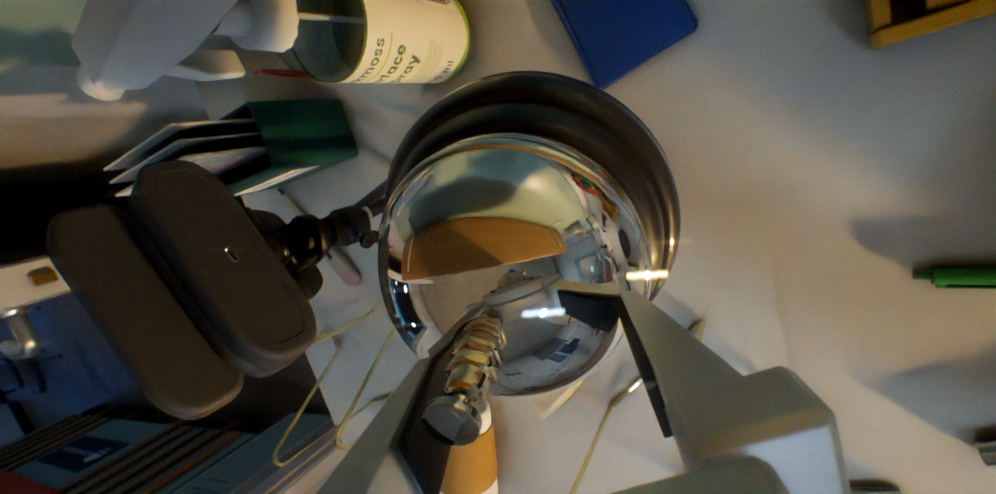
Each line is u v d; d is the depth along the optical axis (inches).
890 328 10.49
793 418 2.13
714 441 2.18
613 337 4.55
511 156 4.31
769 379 2.39
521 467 17.54
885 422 11.13
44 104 19.76
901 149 9.43
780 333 11.64
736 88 10.46
